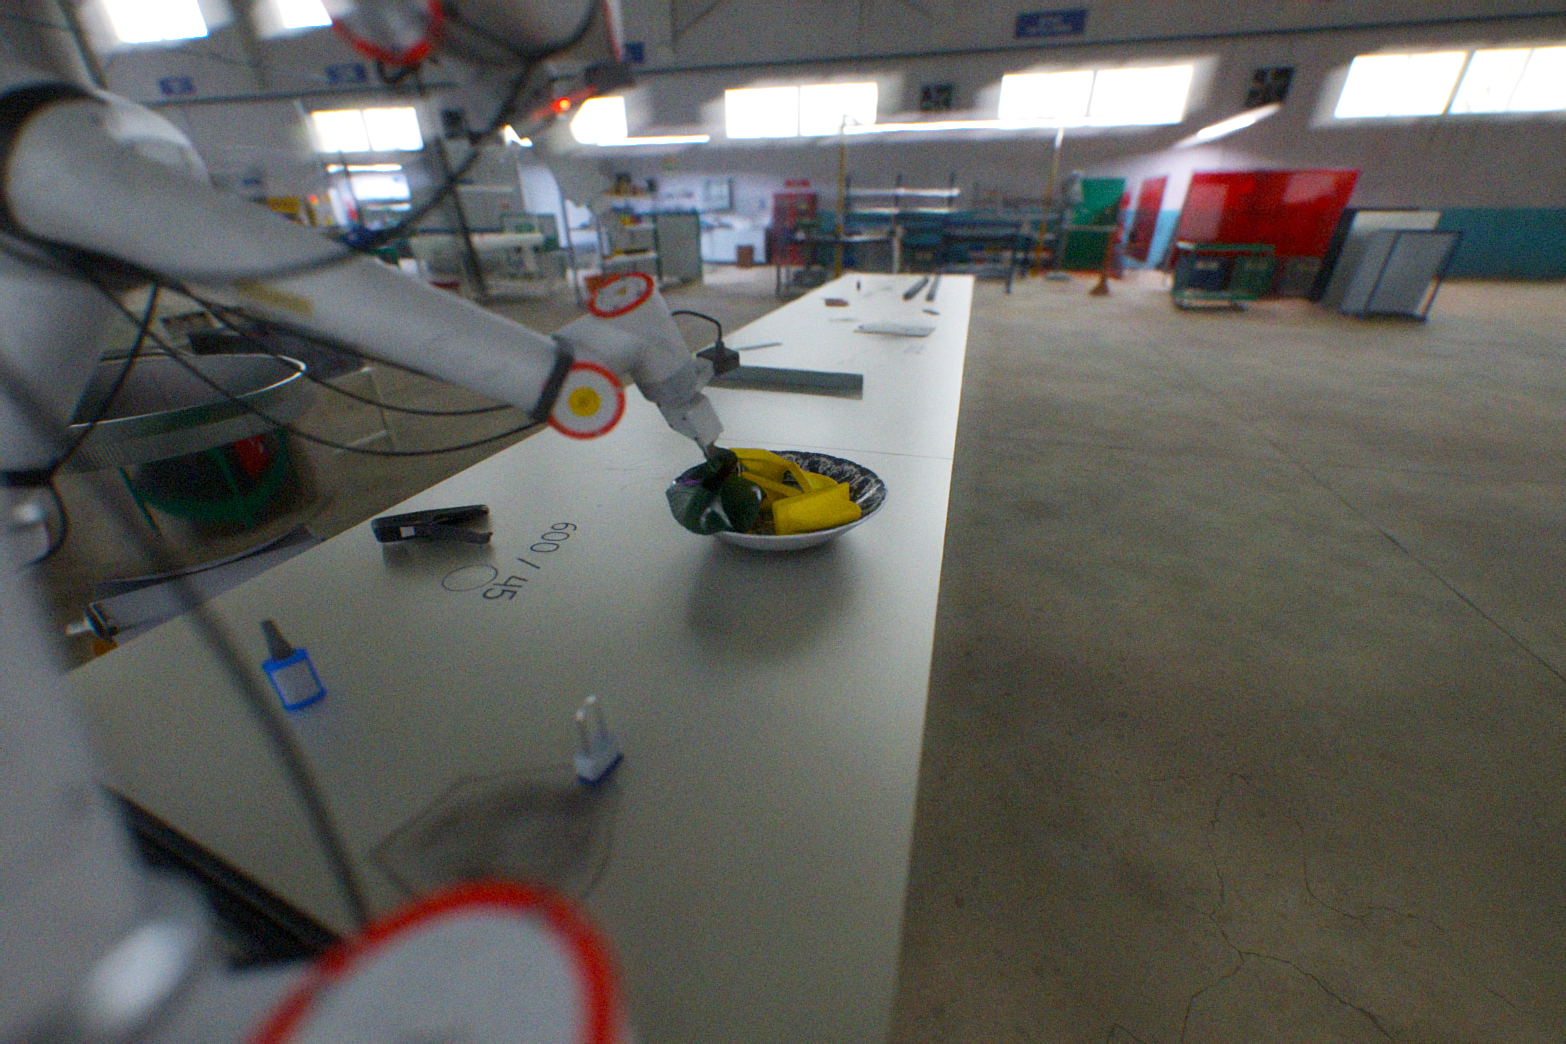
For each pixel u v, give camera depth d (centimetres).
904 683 70.1
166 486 154.3
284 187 1818.6
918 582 89.0
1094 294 979.6
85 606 165.3
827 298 352.6
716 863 51.0
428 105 46.0
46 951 17.6
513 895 24.0
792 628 79.4
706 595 86.3
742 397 176.2
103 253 50.5
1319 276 849.5
